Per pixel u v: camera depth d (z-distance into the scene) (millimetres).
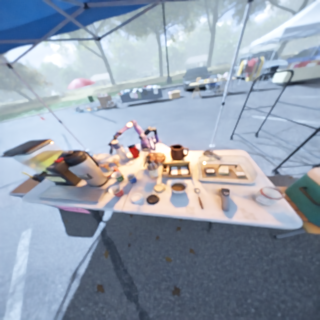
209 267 924
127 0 1109
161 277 918
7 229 1471
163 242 1109
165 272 938
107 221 1362
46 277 1023
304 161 1661
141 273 954
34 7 1160
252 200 652
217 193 720
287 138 2167
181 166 926
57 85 48704
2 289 1001
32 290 968
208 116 3765
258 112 3416
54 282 988
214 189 746
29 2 1111
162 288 870
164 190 791
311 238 976
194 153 1099
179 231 1165
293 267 859
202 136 2719
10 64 1668
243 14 14403
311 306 718
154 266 978
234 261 931
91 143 3363
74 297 899
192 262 963
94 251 1132
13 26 1360
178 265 961
